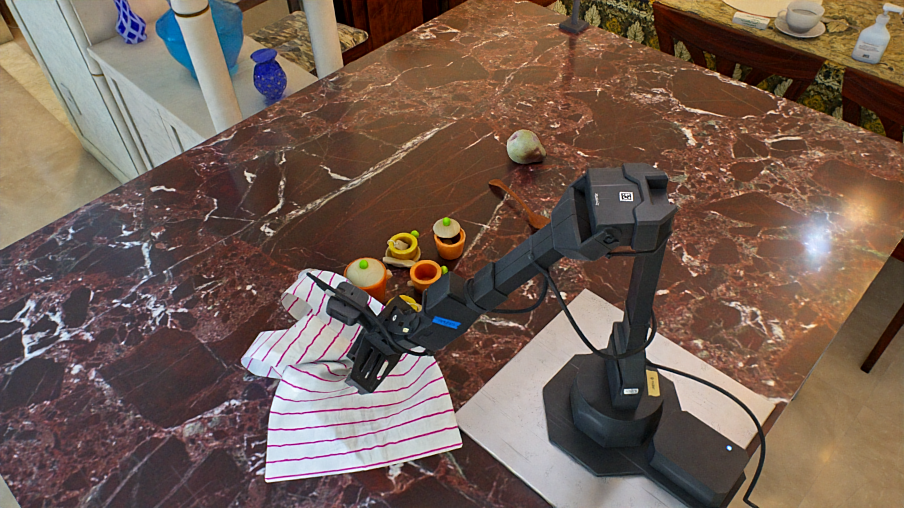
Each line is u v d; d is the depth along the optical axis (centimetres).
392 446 99.4
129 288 124.3
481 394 105.2
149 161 244.7
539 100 161.7
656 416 95.0
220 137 155.8
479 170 144.4
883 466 189.6
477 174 143.5
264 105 188.3
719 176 140.3
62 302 122.5
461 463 98.4
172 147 210.8
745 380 106.4
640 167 72.7
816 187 137.0
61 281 126.2
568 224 72.6
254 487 96.9
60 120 321.9
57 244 133.1
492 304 81.0
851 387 207.4
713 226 130.3
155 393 108.5
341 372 105.2
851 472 188.8
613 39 180.2
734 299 117.7
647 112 156.8
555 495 93.7
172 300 122.0
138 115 223.3
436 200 138.2
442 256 126.2
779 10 204.0
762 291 118.7
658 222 66.9
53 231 135.7
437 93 165.3
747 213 132.4
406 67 174.0
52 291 124.5
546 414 101.5
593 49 177.0
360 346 93.9
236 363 112.0
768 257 124.2
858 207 132.5
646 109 157.7
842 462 190.9
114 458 100.8
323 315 115.3
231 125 164.7
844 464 190.4
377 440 100.1
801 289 118.7
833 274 120.9
